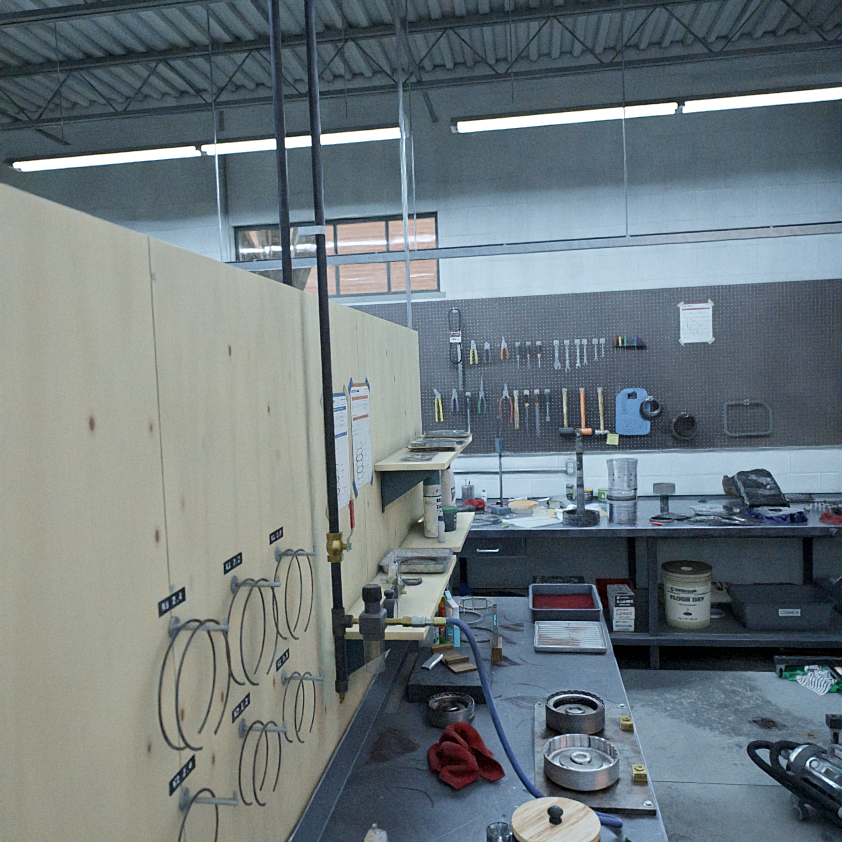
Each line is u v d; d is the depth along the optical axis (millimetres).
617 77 5384
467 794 1678
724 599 4996
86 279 809
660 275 5427
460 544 2552
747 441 5392
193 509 1043
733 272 5353
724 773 3350
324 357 1560
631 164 5408
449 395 5688
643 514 4857
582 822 1289
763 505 4818
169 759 955
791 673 4394
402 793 1692
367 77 5641
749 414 5378
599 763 1693
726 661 4614
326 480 1708
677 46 5312
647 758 3506
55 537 743
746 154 5290
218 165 5861
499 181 5552
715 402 5408
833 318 5255
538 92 5471
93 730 796
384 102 5641
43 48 4951
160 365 963
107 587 830
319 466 1656
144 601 907
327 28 4912
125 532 870
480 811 1611
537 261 5549
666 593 4709
